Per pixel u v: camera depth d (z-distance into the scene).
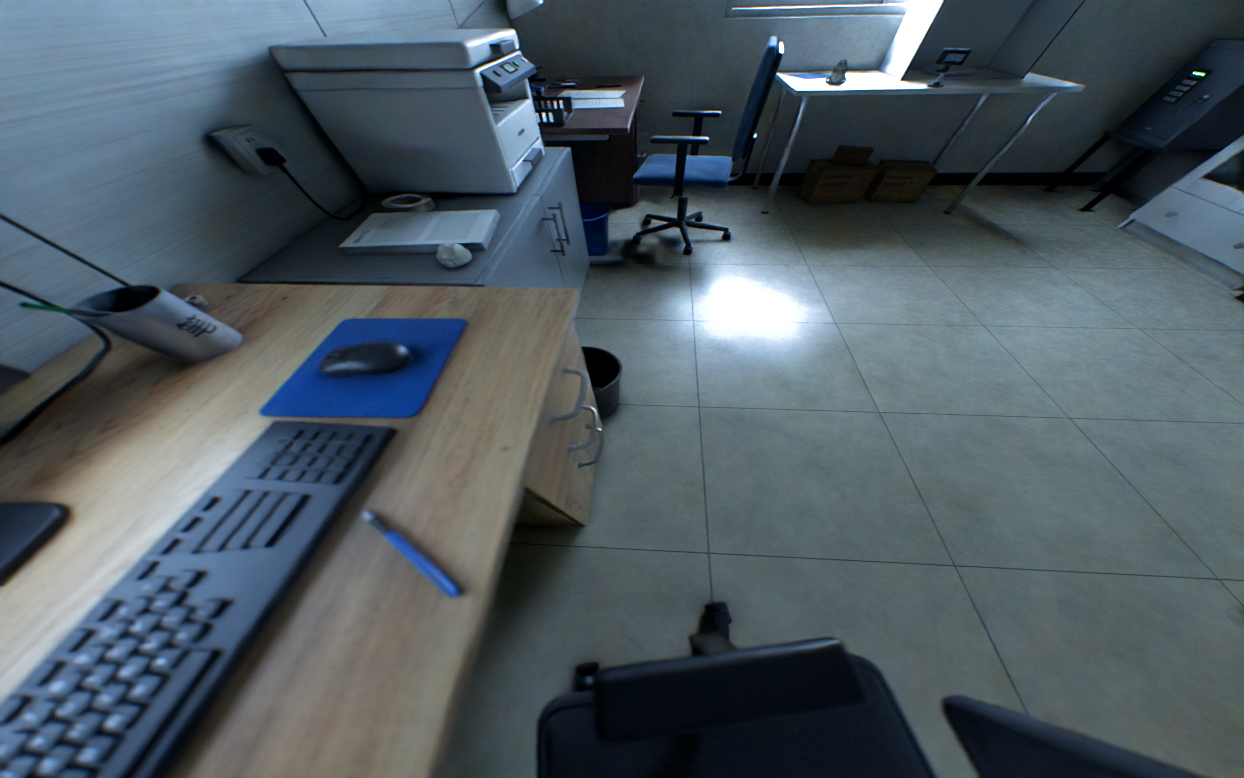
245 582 0.300
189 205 0.658
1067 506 1.017
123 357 0.514
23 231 0.487
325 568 0.318
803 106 1.805
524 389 0.457
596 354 1.160
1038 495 1.041
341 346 0.515
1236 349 1.426
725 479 1.094
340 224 0.905
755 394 1.318
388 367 0.457
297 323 0.559
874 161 2.502
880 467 1.110
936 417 1.233
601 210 1.904
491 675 0.790
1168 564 0.912
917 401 1.282
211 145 0.685
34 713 0.244
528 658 0.809
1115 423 1.202
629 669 0.326
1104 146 2.347
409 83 0.776
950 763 0.688
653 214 2.198
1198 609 0.847
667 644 0.822
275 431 0.404
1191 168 2.101
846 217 2.297
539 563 0.943
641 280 1.848
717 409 1.275
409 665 0.271
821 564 0.928
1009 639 0.815
